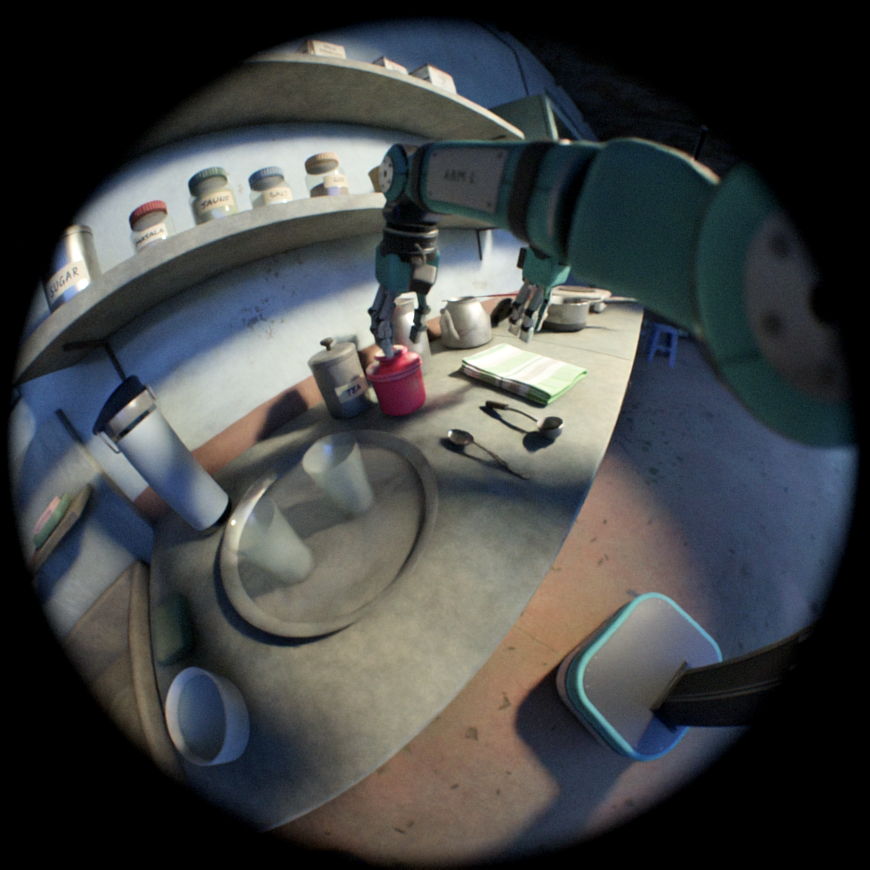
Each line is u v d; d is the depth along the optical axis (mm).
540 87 536
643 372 2015
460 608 193
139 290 151
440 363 614
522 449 331
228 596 198
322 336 521
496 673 666
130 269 112
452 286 754
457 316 614
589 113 896
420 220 206
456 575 218
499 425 380
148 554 307
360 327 584
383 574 225
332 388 435
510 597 192
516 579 203
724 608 512
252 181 210
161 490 221
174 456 233
